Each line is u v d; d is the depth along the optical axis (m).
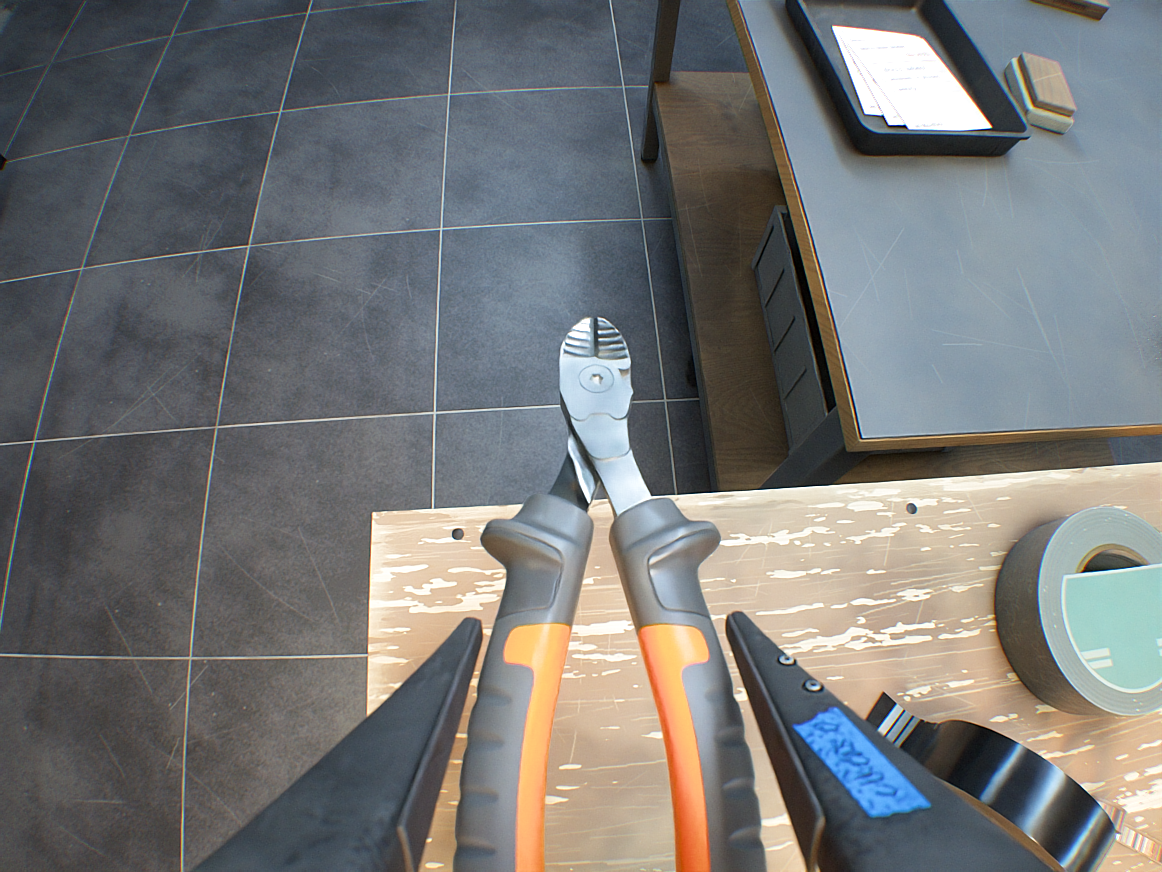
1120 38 0.666
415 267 1.455
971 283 0.510
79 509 1.245
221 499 1.259
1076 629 0.371
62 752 1.074
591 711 0.402
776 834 0.377
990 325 0.496
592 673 0.411
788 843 0.375
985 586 0.431
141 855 1.019
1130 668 0.361
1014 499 0.454
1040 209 0.544
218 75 1.709
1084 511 0.399
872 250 0.519
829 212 0.532
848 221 0.529
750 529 0.445
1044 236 0.533
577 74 1.692
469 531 0.442
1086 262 0.525
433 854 0.371
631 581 0.155
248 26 1.793
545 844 0.374
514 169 1.562
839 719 0.108
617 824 0.379
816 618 0.424
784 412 1.043
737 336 1.106
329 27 1.778
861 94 0.582
